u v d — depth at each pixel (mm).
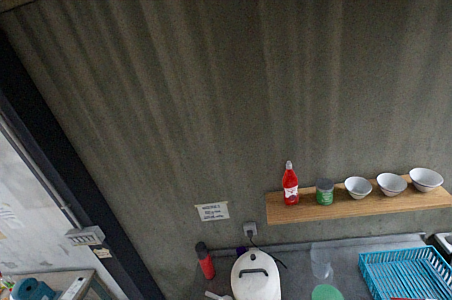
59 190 1073
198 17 785
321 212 971
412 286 1064
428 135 935
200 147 1058
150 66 886
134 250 1499
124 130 1046
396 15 735
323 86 869
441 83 829
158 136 1047
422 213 1150
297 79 864
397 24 747
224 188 1175
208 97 930
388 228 1223
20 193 1327
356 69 829
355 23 756
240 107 941
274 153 1041
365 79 844
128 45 852
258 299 965
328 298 961
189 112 972
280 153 1039
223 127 995
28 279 1397
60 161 1038
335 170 1061
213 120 982
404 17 736
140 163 1137
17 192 1324
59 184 1053
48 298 1499
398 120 913
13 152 1170
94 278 1673
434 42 765
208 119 981
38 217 1428
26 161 996
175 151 1082
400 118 908
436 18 730
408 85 842
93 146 1107
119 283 1472
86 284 1578
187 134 1028
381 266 1156
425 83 833
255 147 1034
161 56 863
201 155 1081
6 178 1272
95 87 949
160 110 979
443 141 943
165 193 1229
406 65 808
